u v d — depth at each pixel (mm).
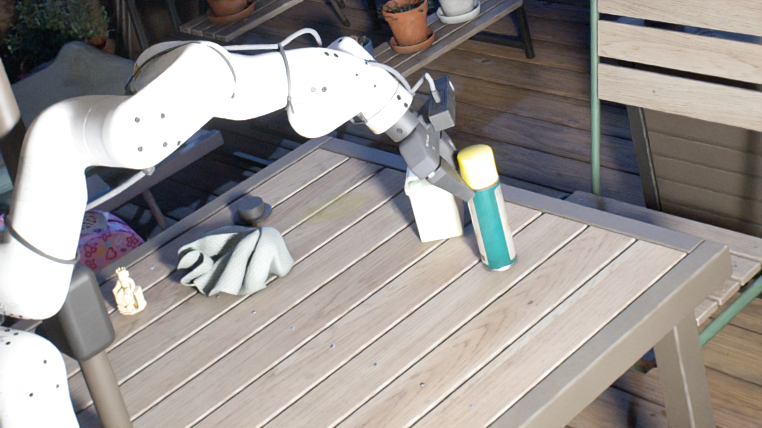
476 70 4655
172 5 4289
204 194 4292
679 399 2142
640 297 2004
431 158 2035
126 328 2245
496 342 1987
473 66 4689
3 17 5125
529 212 2285
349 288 2202
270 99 1890
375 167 2548
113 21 5430
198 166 4481
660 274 2047
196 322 2214
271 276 2288
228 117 1890
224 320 2201
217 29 4194
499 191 2117
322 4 5539
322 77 1906
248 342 2130
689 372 2122
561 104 4294
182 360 2126
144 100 1700
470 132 4263
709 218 3142
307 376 2017
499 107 4371
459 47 4858
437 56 4351
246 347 2119
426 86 4632
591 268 2100
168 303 2285
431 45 4413
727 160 3033
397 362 1998
